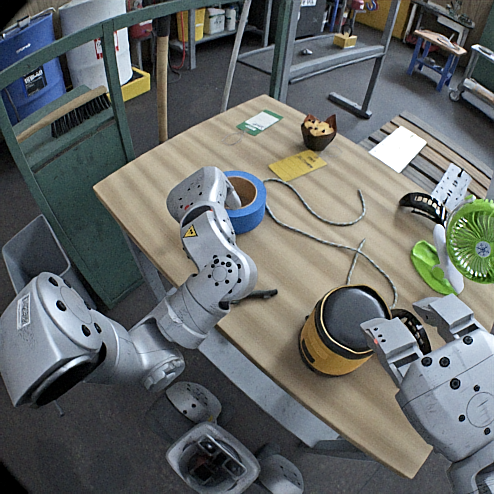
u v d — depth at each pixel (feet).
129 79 7.332
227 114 2.509
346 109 7.891
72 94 2.799
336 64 5.081
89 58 5.743
